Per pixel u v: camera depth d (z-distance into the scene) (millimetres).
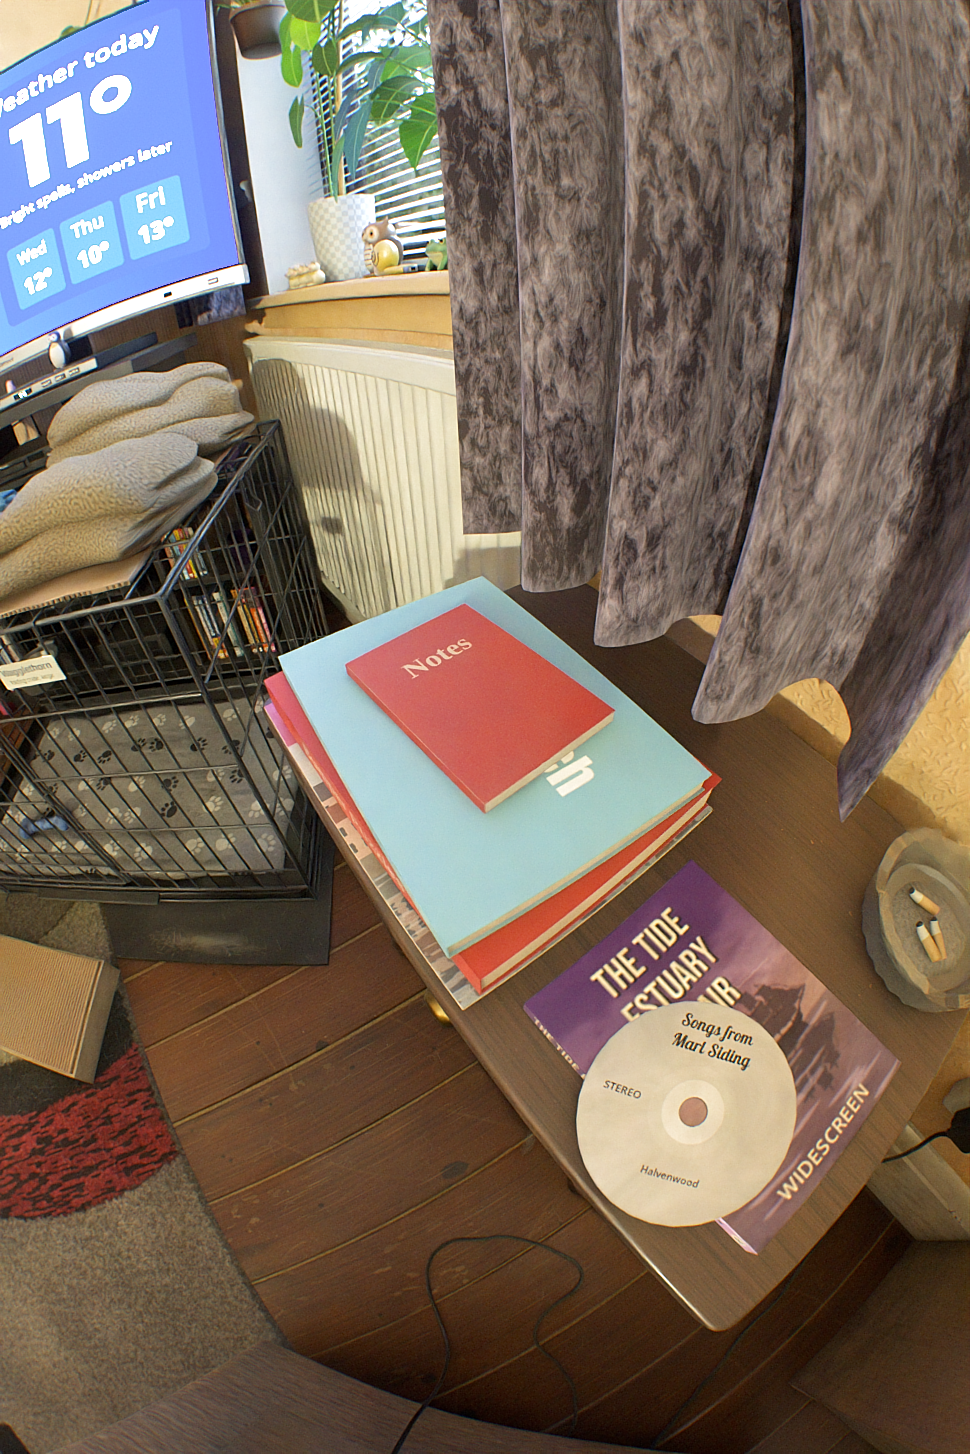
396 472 724
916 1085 191
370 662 371
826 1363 254
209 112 434
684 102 113
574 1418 302
